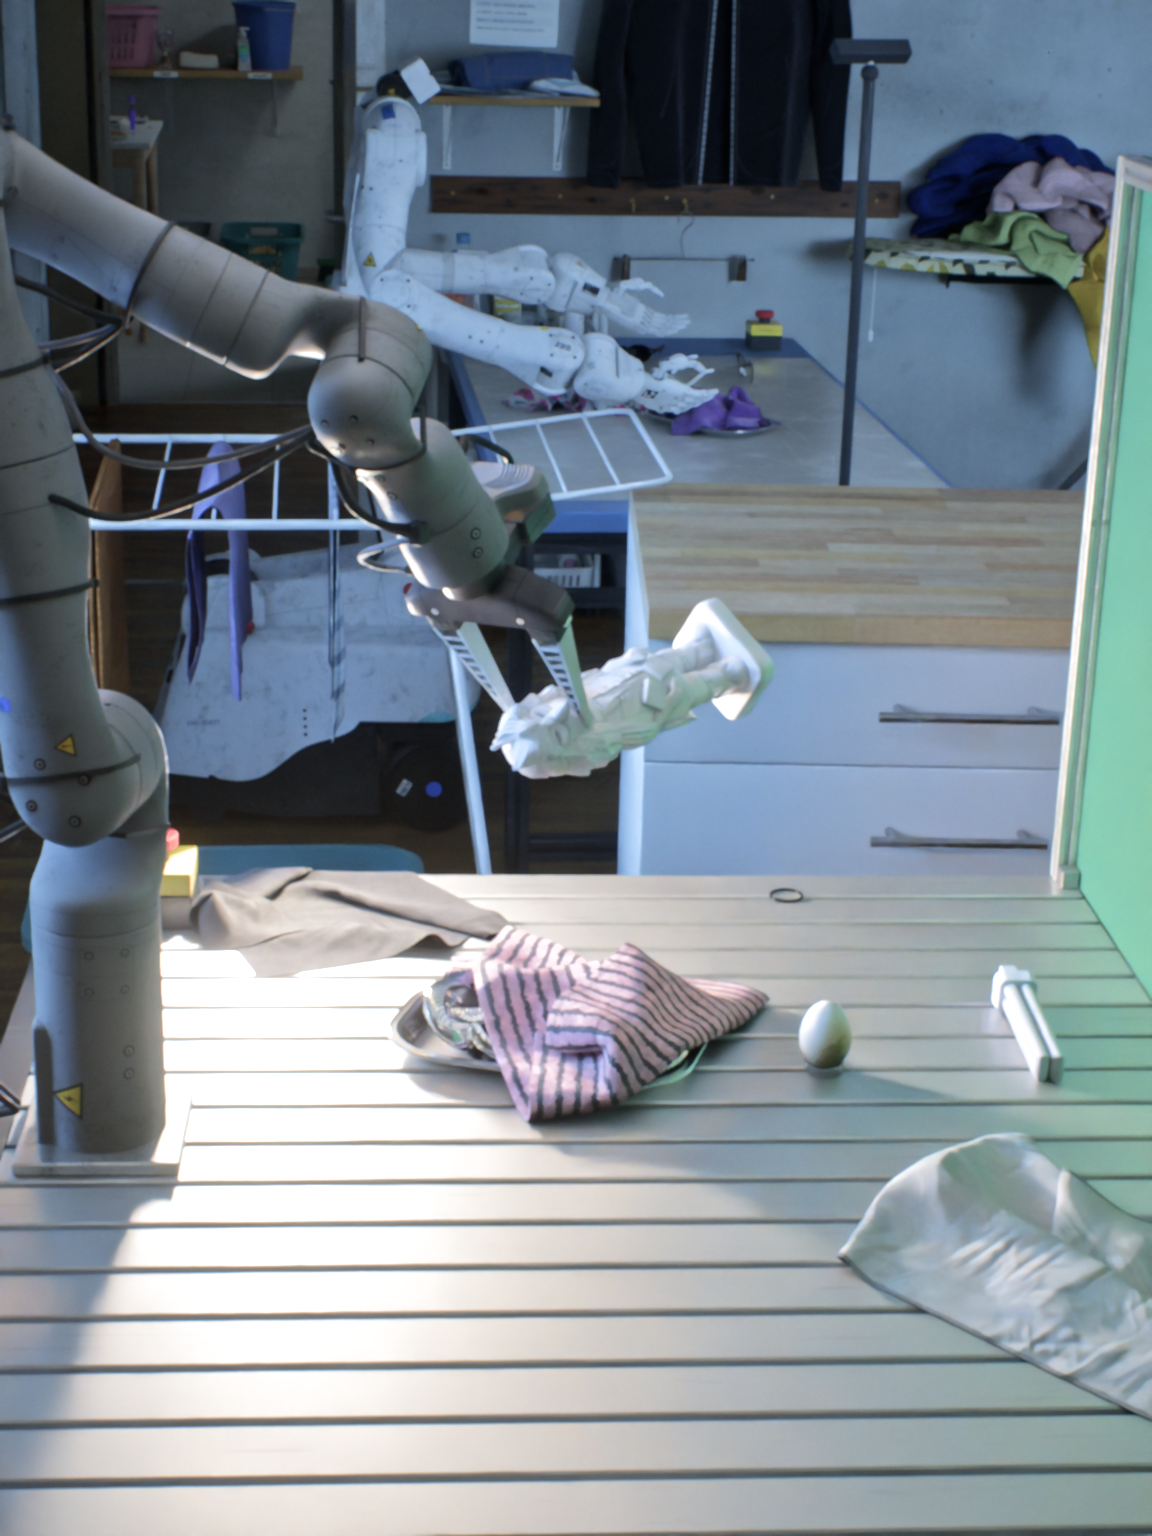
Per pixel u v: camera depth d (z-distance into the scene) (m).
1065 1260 1.699
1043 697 2.972
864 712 2.976
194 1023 2.057
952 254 5.909
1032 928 2.287
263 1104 1.927
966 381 6.393
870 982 2.166
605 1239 1.747
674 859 3.036
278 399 8.637
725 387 4.957
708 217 6.186
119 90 10.858
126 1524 1.435
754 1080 1.984
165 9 10.765
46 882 1.779
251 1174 1.822
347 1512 1.450
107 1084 1.806
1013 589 3.032
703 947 2.230
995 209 5.879
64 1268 1.696
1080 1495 1.482
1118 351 2.226
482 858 3.555
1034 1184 1.823
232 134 10.968
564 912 2.296
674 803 3.012
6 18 5.854
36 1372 1.585
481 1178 1.826
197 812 4.799
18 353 1.639
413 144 4.312
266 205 11.086
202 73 10.448
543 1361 1.604
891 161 6.185
